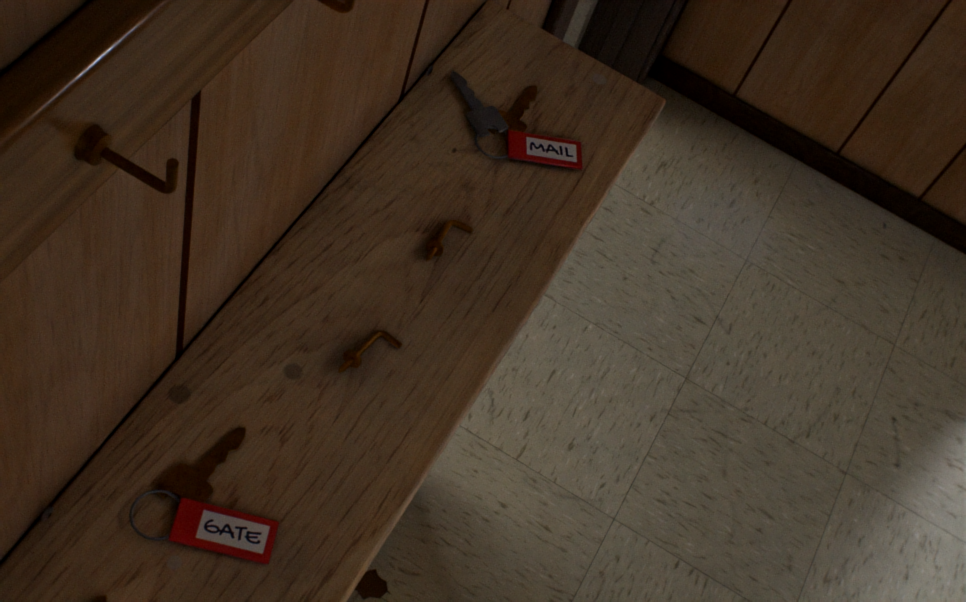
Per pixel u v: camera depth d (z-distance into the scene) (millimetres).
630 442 1963
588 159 767
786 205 2336
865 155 2338
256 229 633
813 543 1940
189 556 569
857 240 2330
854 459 2048
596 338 2060
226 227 587
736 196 2318
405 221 706
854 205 2380
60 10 347
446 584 1758
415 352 659
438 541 1792
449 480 1850
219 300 641
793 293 2218
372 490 609
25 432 495
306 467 608
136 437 595
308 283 667
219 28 408
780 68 2293
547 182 749
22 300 426
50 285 441
